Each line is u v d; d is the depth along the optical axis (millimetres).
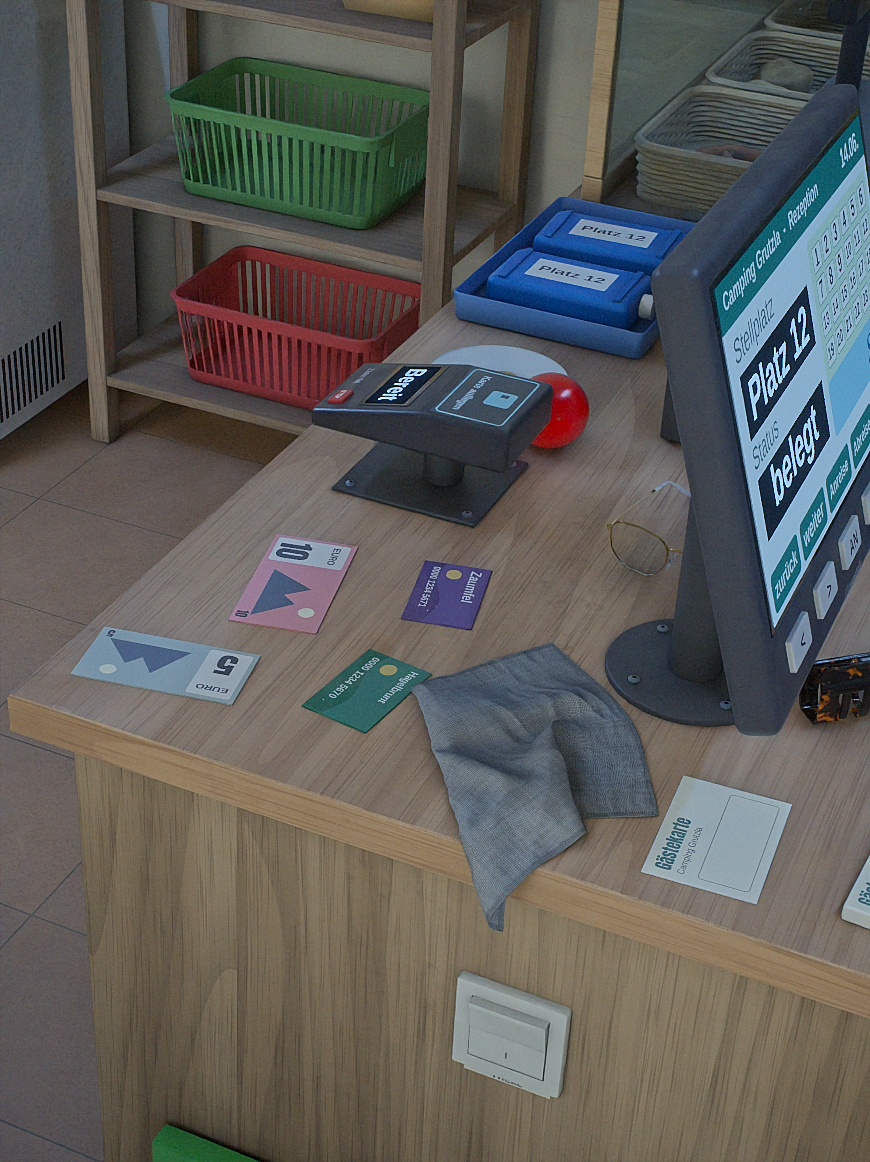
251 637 1367
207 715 1285
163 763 1264
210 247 3643
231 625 1379
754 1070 1218
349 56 3321
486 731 1269
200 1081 1468
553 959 1244
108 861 1385
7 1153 2103
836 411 1228
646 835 1200
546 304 1843
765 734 1124
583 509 1547
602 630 1397
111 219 3549
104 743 1279
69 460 3441
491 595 1430
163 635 1364
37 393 3468
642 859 1180
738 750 1280
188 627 1374
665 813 1219
